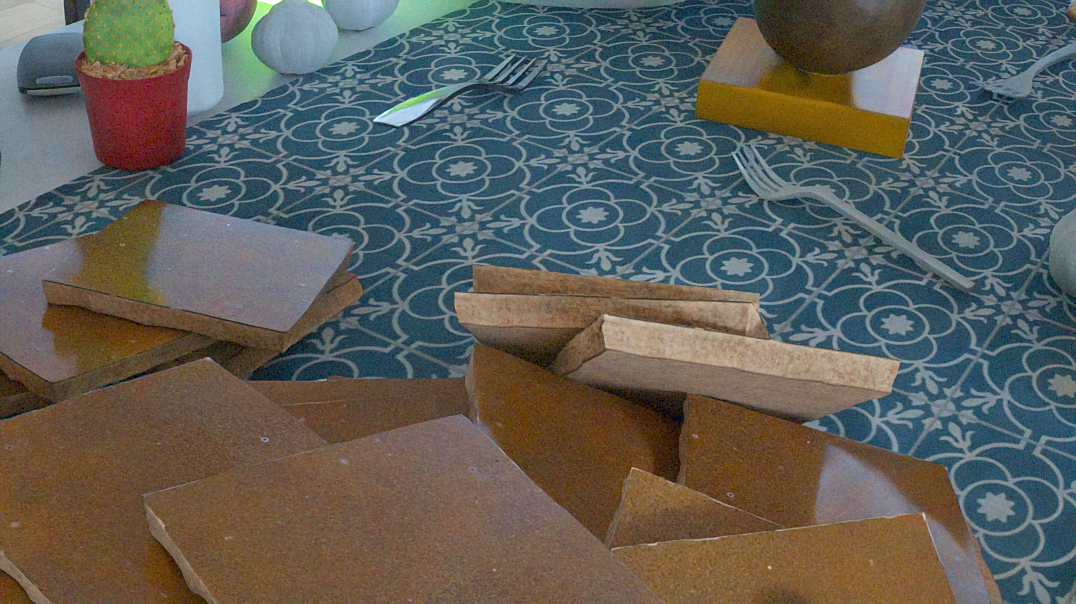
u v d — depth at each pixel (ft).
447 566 1.095
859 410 1.786
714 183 2.334
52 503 1.125
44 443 1.199
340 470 1.177
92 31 2.148
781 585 1.192
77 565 1.062
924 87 2.780
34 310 1.680
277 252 1.876
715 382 1.489
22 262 1.806
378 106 2.533
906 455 1.570
